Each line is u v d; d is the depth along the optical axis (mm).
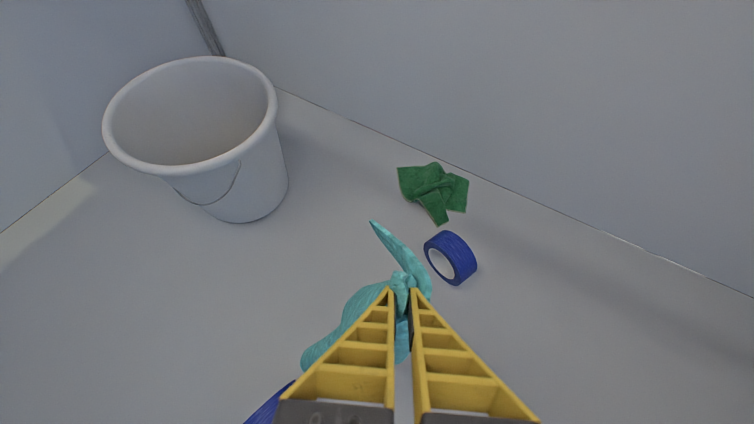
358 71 722
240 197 586
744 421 558
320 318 609
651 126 500
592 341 614
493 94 596
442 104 677
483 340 604
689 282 690
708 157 495
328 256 675
